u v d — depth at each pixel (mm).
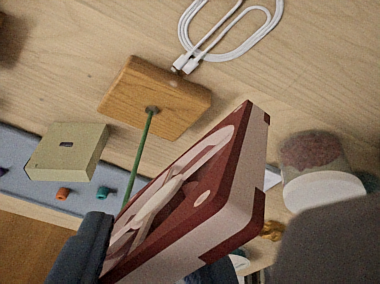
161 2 315
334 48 340
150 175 515
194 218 95
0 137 464
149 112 364
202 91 375
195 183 149
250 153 132
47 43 355
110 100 366
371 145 439
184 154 221
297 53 346
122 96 361
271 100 394
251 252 688
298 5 310
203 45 346
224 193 96
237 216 93
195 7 314
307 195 374
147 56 360
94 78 385
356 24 320
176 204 155
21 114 435
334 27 323
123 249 164
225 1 311
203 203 95
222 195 94
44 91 404
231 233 94
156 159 486
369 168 473
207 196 97
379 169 473
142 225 144
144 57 361
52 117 436
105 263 189
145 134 334
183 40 341
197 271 110
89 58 366
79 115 430
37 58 370
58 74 384
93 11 326
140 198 223
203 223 95
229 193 97
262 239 645
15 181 541
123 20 331
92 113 426
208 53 352
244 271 761
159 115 378
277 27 327
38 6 325
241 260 666
